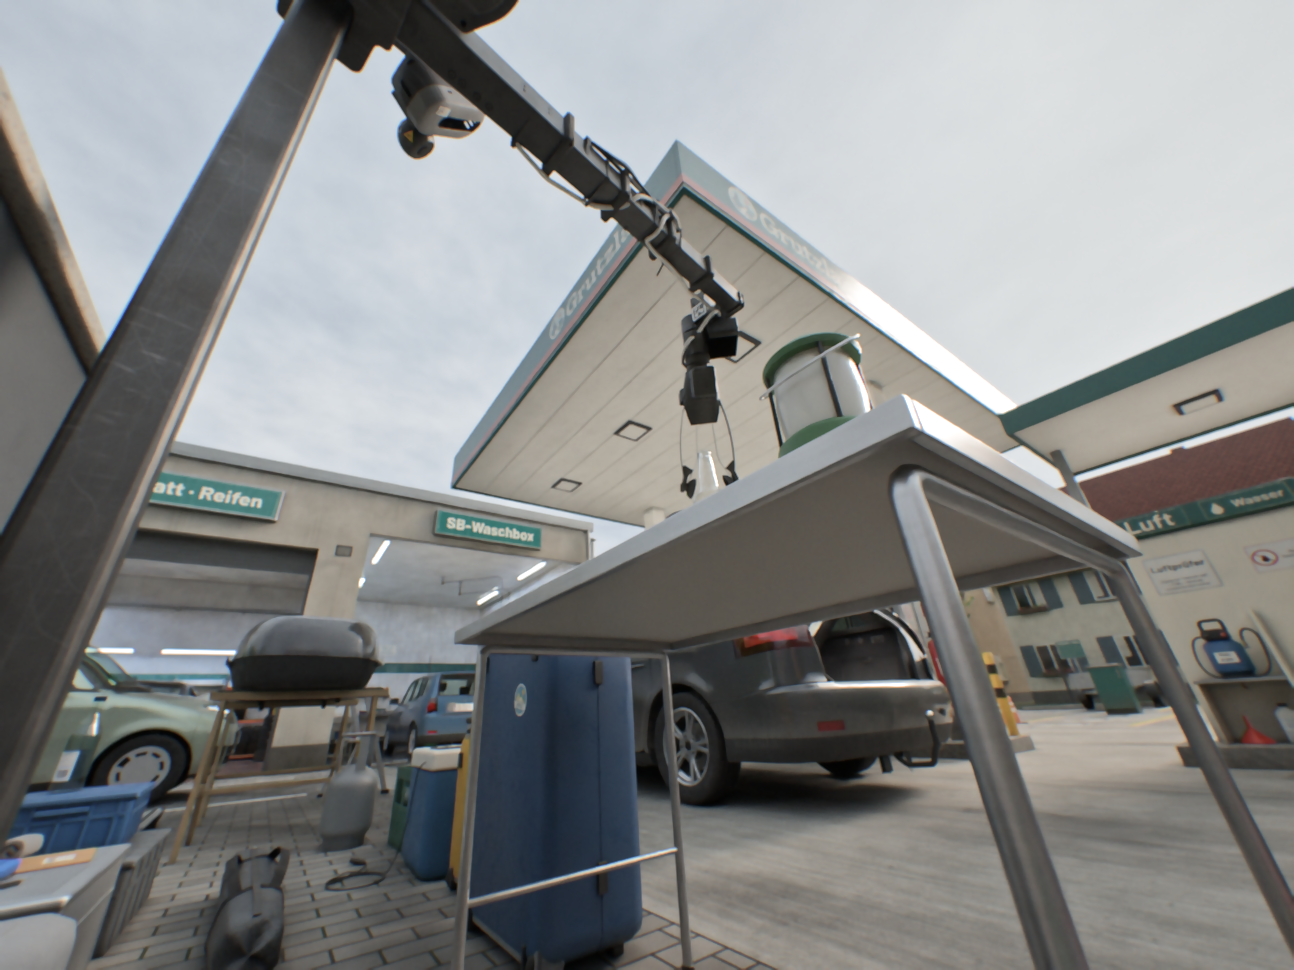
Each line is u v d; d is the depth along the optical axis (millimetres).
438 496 9452
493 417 7047
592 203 657
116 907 1307
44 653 199
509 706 1354
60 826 1377
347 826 2274
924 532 306
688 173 3931
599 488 8804
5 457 308
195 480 7292
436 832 1780
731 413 6788
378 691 3040
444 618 15324
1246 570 3474
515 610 784
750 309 5032
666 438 7317
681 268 772
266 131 351
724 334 826
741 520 499
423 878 1726
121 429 239
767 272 4614
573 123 598
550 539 10623
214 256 297
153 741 4187
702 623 1080
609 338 5313
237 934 1074
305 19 413
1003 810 245
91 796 1425
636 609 897
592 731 1231
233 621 12324
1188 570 3701
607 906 1094
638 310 4965
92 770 4052
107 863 1104
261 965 1086
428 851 1750
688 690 3359
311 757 6916
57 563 209
